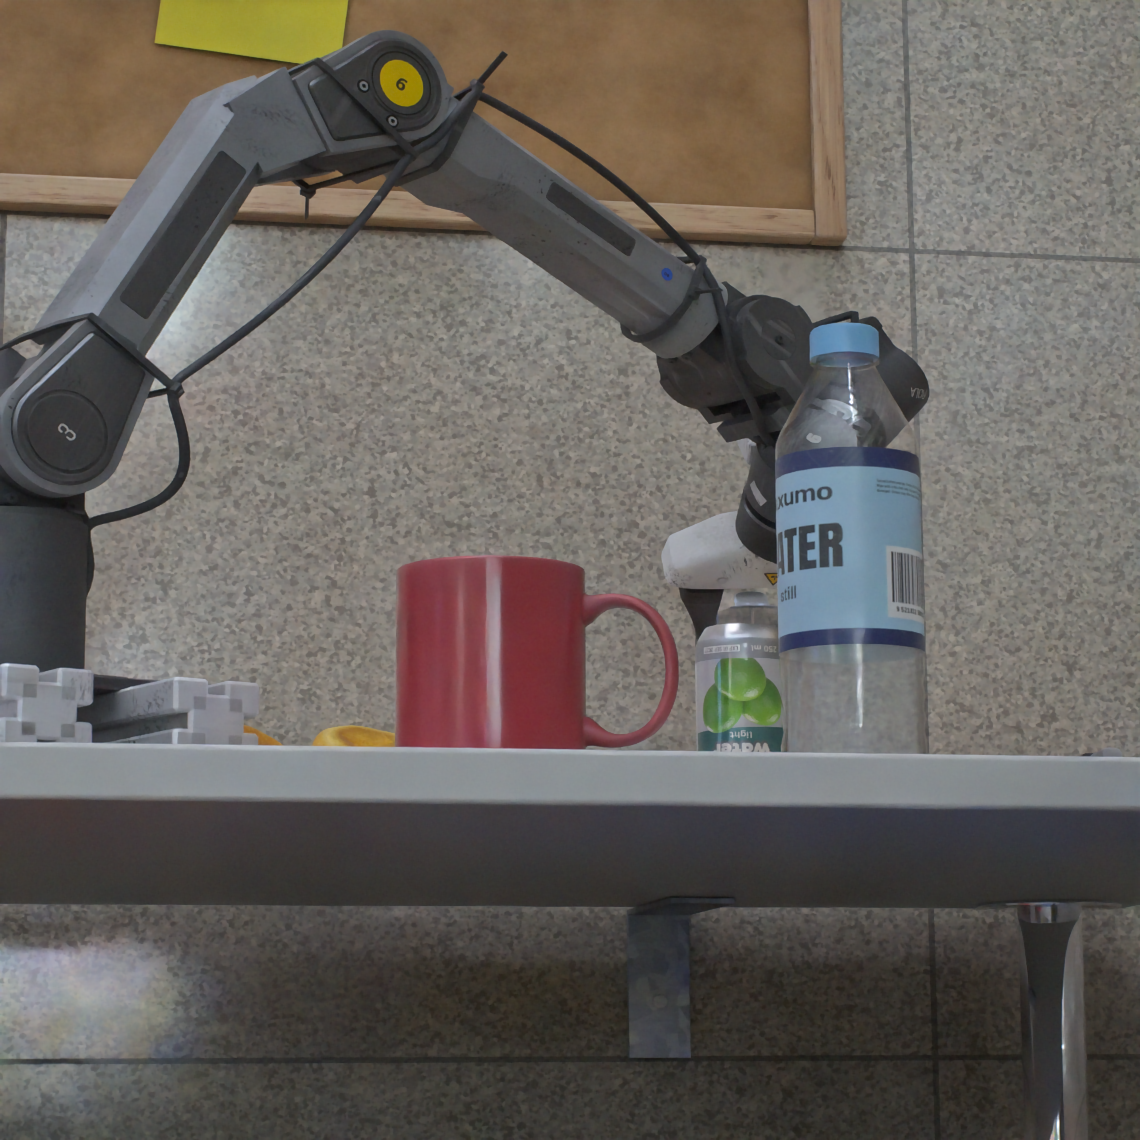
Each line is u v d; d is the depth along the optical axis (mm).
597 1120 1913
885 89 2088
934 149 2085
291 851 1438
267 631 1938
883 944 1968
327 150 1462
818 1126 1937
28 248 1961
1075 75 2115
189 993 1884
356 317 1990
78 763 1171
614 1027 1926
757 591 2000
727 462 2014
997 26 2112
